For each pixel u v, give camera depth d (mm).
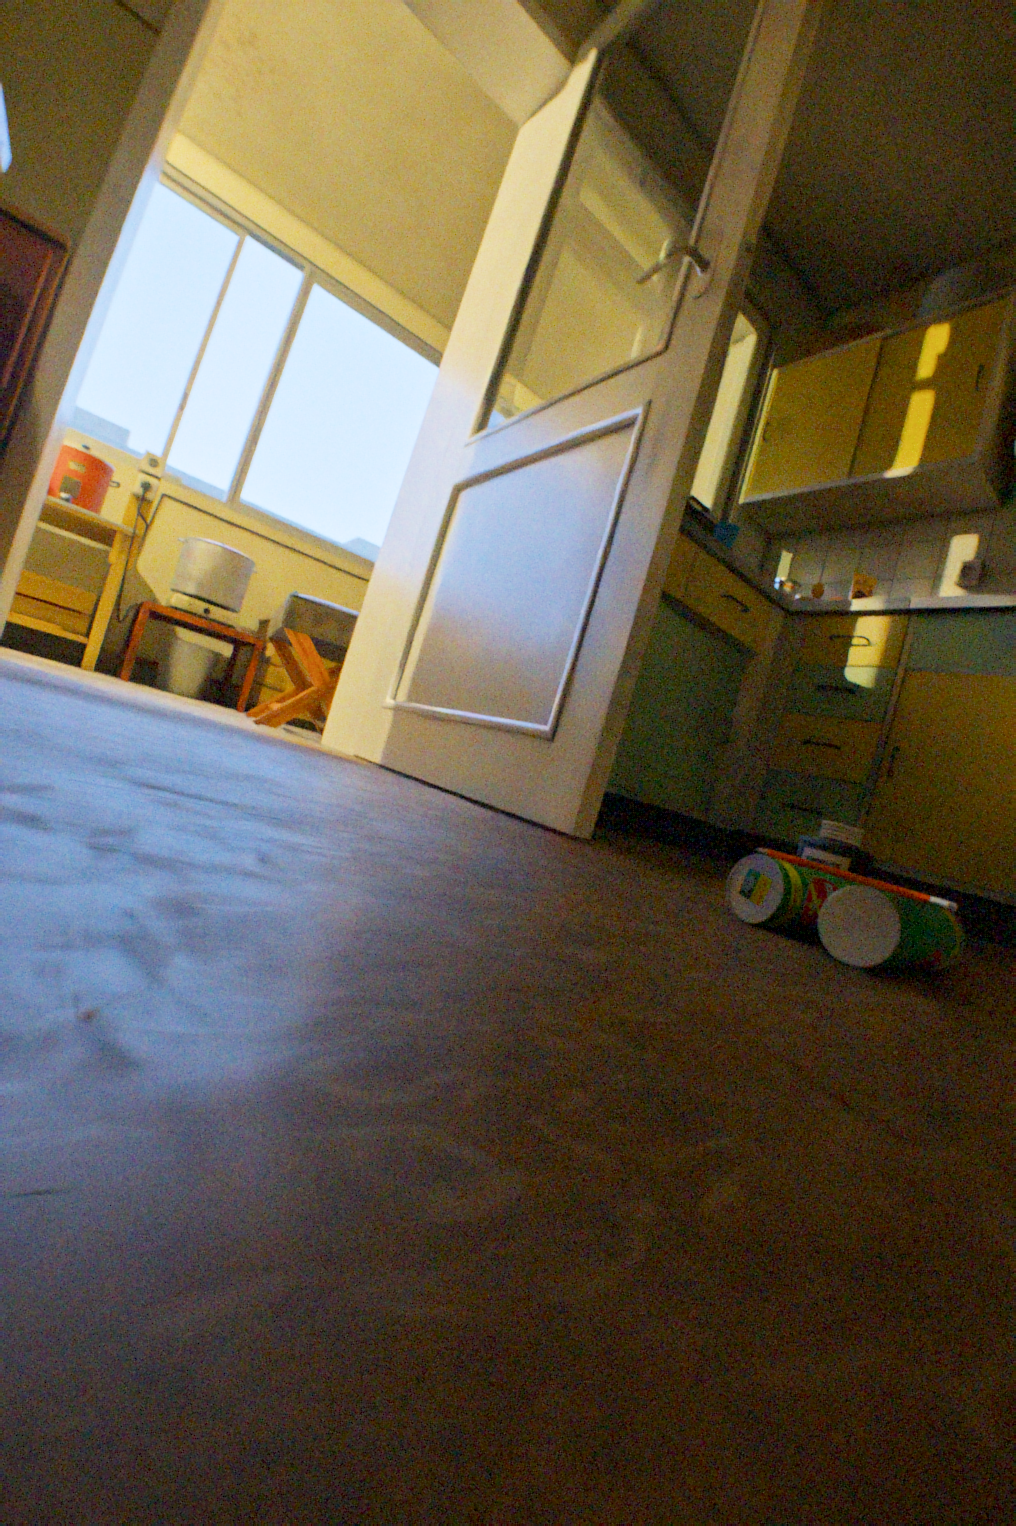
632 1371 78
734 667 1883
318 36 2091
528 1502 59
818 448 2289
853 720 1696
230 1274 76
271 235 2955
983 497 1979
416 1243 90
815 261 2474
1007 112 1757
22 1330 61
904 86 1777
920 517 2210
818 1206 129
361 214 2876
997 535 1997
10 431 1182
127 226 1249
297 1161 101
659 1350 82
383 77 2188
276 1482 55
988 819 1395
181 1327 67
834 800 1687
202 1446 56
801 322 2634
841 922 498
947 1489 71
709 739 1865
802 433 2361
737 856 1953
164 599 2975
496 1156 118
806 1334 91
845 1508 66
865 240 2314
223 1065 122
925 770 1528
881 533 2324
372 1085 131
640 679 1626
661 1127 147
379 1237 89
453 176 2546
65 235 1129
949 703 1517
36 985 128
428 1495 57
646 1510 61
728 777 1886
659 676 1689
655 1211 114
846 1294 103
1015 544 1948
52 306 1182
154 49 1182
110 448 2773
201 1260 76
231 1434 58
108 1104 100
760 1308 95
